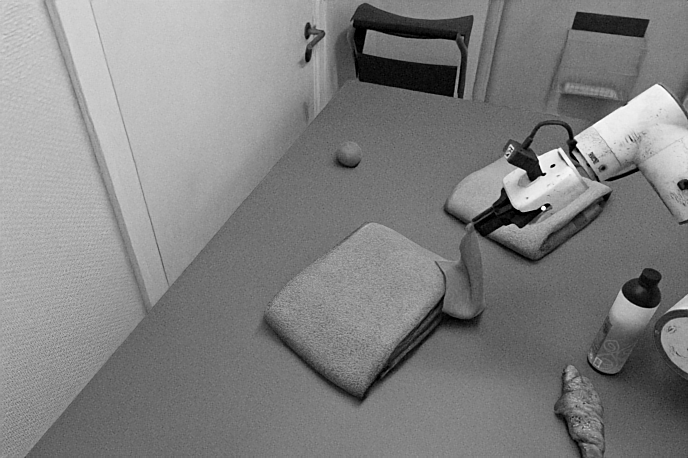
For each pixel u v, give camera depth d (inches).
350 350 33.03
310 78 71.35
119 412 31.58
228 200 55.20
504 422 31.46
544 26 96.53
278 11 57.23
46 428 35.65
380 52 103.58
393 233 41.13
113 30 34.00
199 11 42.85
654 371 34.38
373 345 32.89
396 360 33.51
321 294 36.02
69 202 33.35
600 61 97.21
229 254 42.33
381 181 50.47
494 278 40.71
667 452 30.17
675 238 44.68
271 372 33.90
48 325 33.83
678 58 92.98
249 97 54.86
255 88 55.77
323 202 47.80
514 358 35.01
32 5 27.80
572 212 43.34
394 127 58.51
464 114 61.09
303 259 42.02
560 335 36.55
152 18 37.44
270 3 54.95
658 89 28.86
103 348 39.87
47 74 29.66
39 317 32.94
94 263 36.86
